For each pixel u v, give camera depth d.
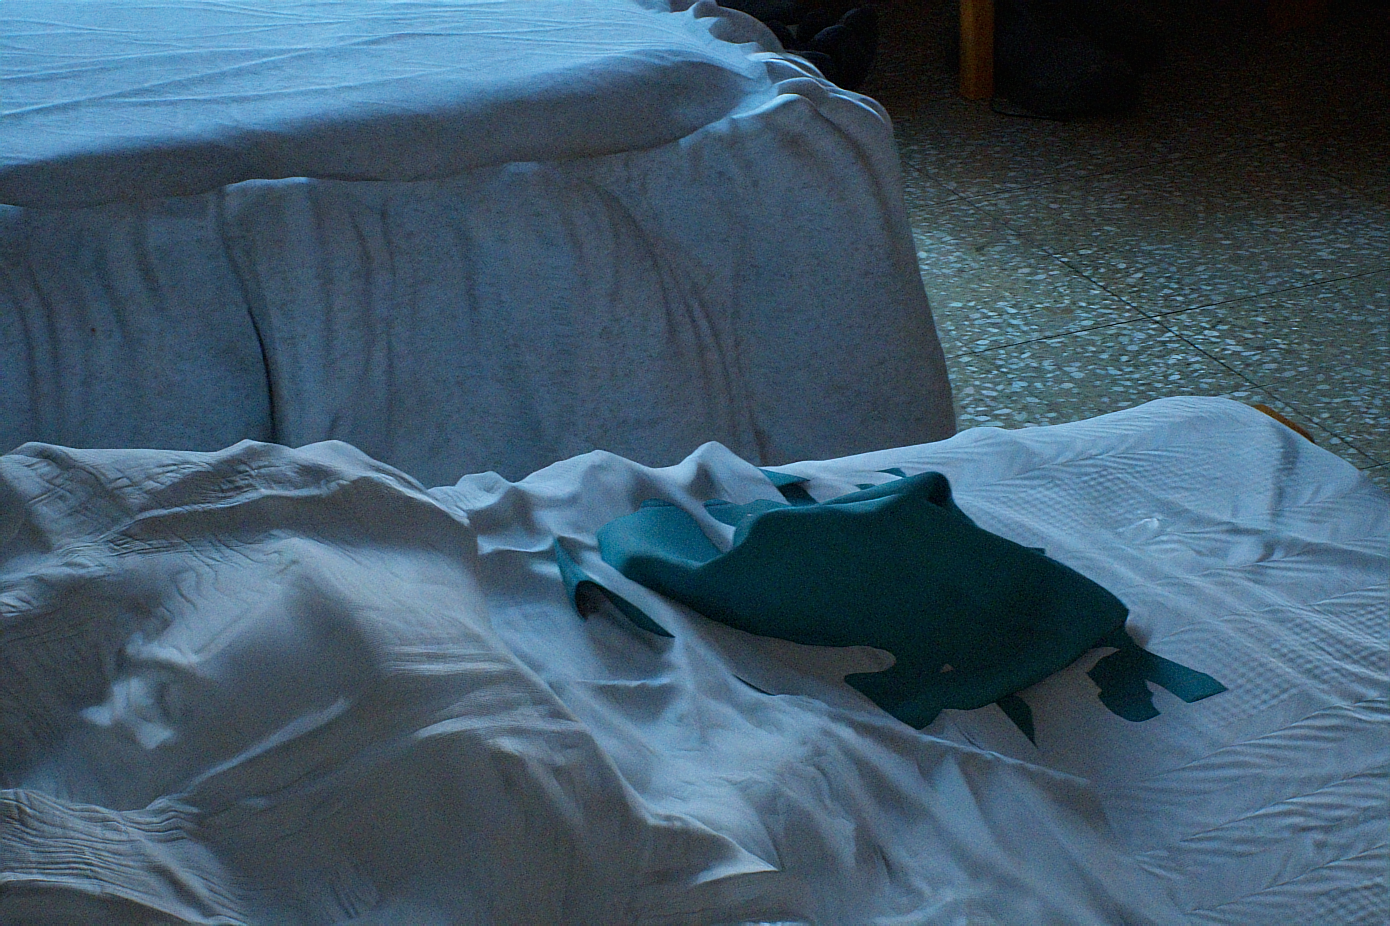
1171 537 1.610
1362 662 1.478
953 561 1.500
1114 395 2.929
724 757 1.364
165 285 2.212
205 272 2.230
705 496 1.634
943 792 1.355
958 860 1.303
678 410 2.352
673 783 1.353
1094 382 2.959
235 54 2.439
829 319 2.402
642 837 1.166
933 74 3.861
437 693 1.218
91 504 1.426
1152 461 1.708
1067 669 1.475
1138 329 3.078
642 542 1.554
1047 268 3.238
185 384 2.232
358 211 2.268
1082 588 1.500
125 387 2.230
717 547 1.587
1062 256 3.269
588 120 2.355
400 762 1.188
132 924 1.111
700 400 2.368
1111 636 1.501
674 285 2.356
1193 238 3.307
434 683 1.222
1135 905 1.258
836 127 2.360
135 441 2.246
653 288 2.326
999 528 1.621
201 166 2.254
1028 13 3.736
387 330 2.272
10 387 2.145
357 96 2.343
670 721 1.425
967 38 3.734
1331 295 3.145
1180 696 1.450
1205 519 1.636
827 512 1.500
